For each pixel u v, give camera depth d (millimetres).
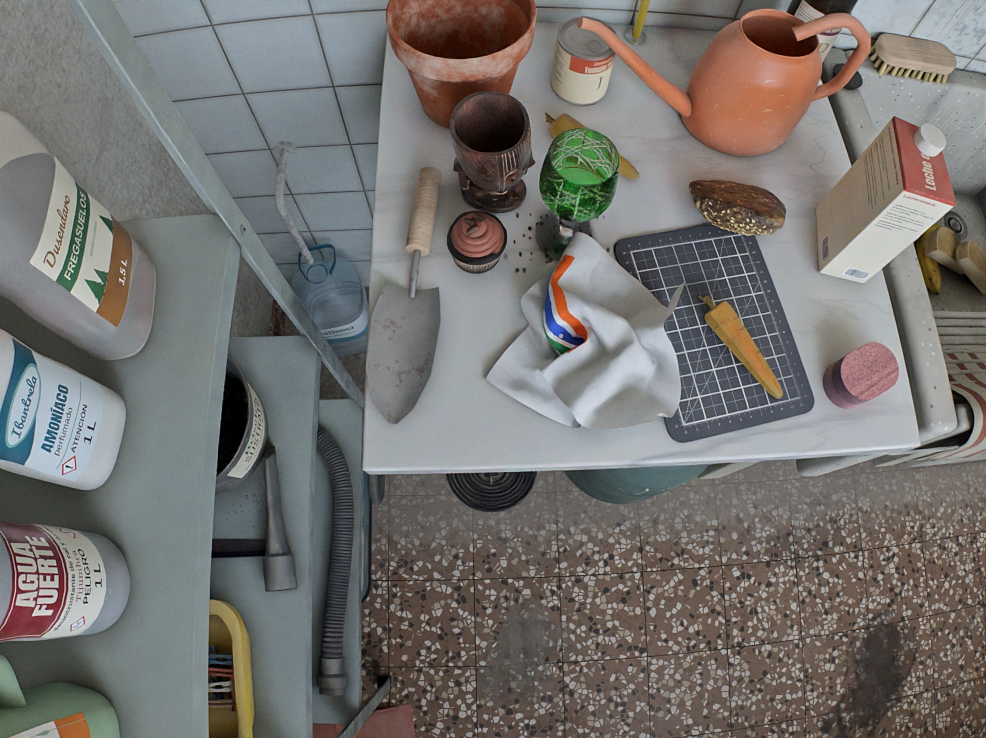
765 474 1492
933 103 851
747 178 727
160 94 382
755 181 726
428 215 670
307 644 724
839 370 610
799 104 650
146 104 365
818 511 1463
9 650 413
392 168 720
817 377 647
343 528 1057
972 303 1016
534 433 623
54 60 629
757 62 608
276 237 1363
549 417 625
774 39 679
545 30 799
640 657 1353
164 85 878
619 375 584
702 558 1426
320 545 1080
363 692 1319
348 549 1052
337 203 1245
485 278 676
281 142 1042
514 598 1394
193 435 475
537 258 685
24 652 413
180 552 446
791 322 667
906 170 519
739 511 1462
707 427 624
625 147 736
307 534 760
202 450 471
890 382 604
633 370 601
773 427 629
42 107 619
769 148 725
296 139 1041
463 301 667
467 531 1441
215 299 513
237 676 626
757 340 656
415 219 667
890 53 764
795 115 667
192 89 895
